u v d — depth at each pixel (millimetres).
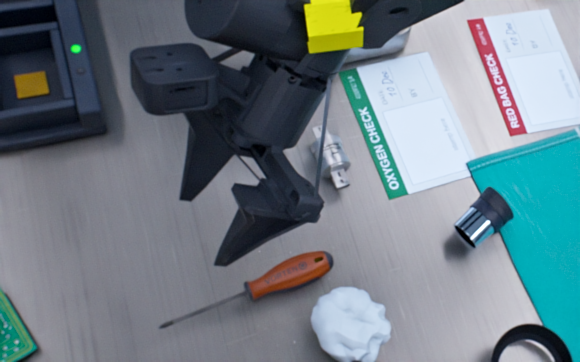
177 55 562
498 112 873
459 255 782
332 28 545
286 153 798
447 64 890
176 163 770
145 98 540
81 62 756
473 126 857
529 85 897
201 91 554
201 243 737
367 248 767
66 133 751
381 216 785
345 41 557
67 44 762
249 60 841
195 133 651
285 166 592
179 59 559
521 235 804
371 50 857
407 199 800
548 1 965
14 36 760
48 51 786
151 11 845
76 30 771
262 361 698
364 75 859
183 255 729
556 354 740
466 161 833
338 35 549
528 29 936
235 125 594
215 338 700
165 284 713
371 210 786
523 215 815
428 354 730
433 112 854
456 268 775
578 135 875
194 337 697
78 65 754
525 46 923
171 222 741
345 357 689
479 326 752
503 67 902
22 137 740
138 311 698
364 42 566
